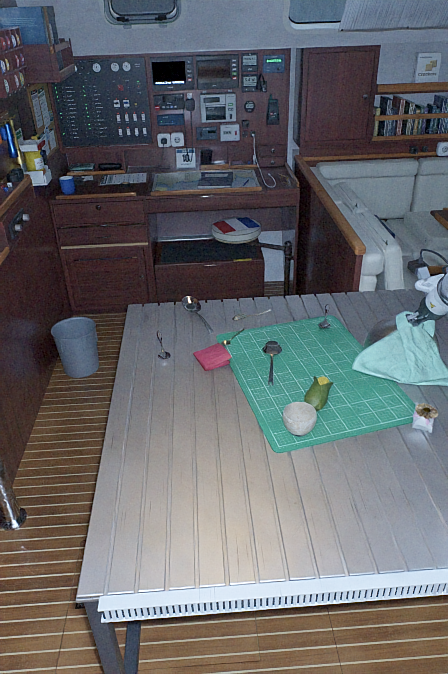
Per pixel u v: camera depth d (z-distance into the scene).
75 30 2.930
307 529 1.200
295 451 1.389
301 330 1.879
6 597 1.910
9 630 1.809
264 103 3.409
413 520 1.213
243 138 3.516
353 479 1.304
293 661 1.701
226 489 1.289
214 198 3.209
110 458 1.386
